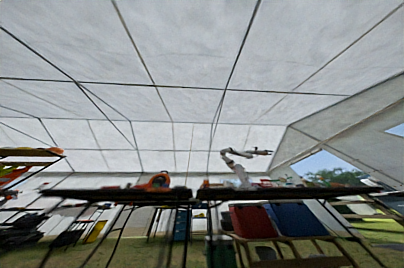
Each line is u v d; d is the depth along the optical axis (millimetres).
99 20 999
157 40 1155
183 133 3378
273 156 3935
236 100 2193
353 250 1358
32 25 1044
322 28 1054
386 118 1618
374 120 1727
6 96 2080
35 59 1376
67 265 1156
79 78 1670
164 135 3377
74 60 1385
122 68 1487
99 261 1236
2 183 1119
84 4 902
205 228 2558
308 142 2759
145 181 3641
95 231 2136
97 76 1630
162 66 1454
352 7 916
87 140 3334
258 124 3311
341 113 2153
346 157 2027
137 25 1033
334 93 1986
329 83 1740
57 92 1969
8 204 2811
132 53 1287
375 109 1743
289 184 1305
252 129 3435
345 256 900
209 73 1569
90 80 1707
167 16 973
